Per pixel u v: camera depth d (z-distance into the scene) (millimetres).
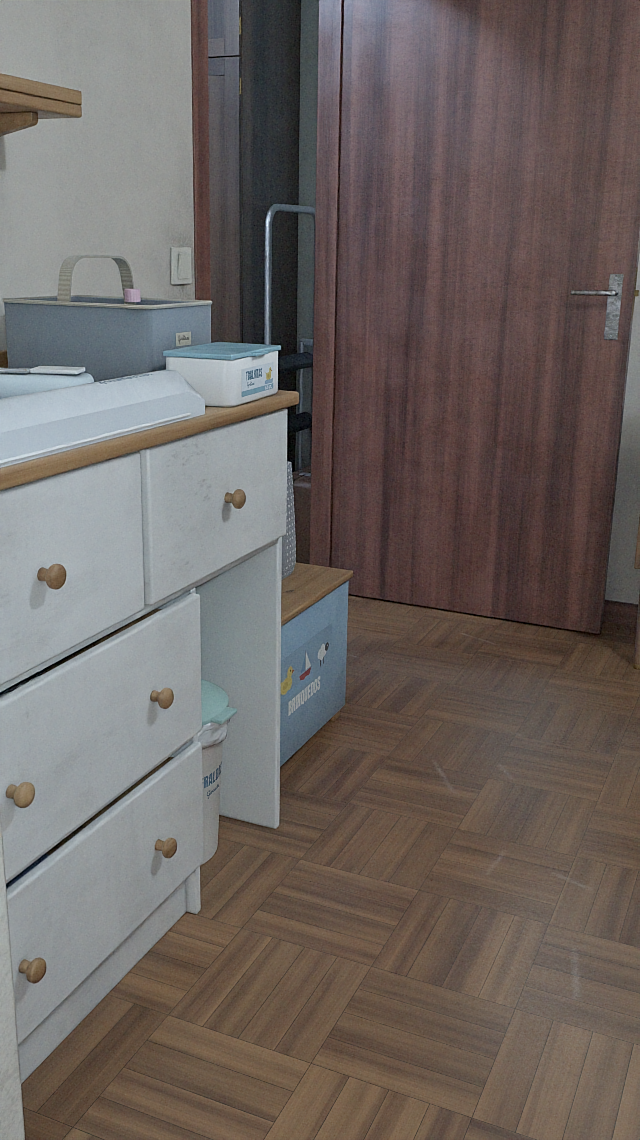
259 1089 1500
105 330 1783
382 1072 1536
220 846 2102
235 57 3580
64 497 1349
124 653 1525
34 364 1859
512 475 3269
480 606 3422
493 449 3273
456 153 3096
